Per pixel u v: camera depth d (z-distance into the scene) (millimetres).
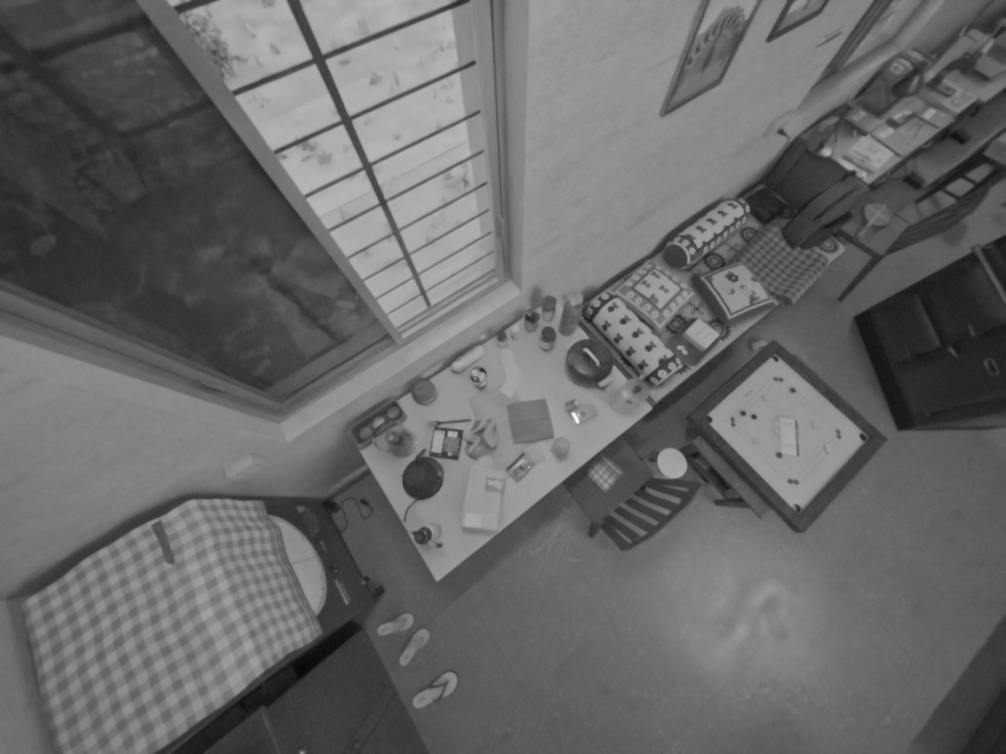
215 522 1174
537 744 1774
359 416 1539
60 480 841
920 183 3045
